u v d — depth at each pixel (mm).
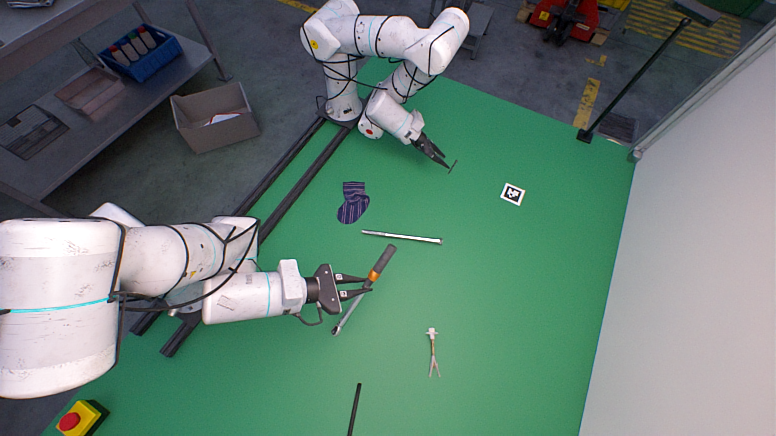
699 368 642
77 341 330
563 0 2652
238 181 2076
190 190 2034
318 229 1144
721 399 575
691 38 2932
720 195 807
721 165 853
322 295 732
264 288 647
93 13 1603
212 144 2148
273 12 2929
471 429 879
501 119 1418
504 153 1329
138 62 2059
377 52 916
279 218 1147
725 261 702
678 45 2878
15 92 2379
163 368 926
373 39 893
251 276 656
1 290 305
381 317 1010
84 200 1979
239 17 2880
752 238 667
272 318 999
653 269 912
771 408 500
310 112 2373
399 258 1103
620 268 1069
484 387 927
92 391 894
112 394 892
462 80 2582
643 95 2562
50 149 1869
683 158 1029
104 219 381
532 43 2830
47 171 1799
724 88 1000
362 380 927
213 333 974
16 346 306
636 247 1040
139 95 2088
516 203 1218
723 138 896
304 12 2943
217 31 2779
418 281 1067
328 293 742
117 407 879
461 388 924
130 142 2196
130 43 2219
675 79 2663
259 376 924
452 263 1100
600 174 1294
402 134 1124
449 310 1026
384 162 1290
